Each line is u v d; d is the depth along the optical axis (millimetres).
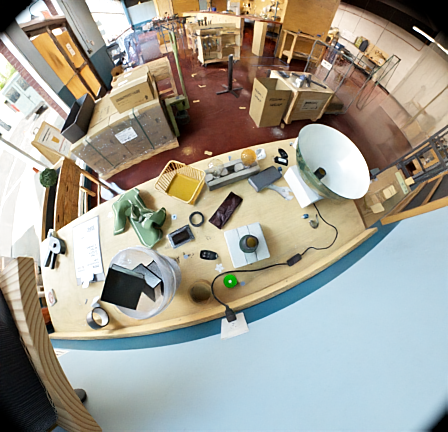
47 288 466
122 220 526
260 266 511
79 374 147
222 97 1958
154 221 500
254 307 405
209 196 572
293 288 421
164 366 208
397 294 131
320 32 1634
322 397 70
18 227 1488
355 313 167
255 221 549
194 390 136
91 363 203
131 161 1574
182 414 91
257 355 188
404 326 78
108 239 535
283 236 535
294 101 1370
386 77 2443
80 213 1327
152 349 287
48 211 795
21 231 1466
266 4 1945
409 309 90
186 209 561
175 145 1662
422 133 1501
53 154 1418
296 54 2295
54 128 1220
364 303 173
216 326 358
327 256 502
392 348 68
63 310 445
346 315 177
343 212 555
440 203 186
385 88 2849
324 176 457
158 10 3356
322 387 82
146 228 499
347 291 242
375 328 112
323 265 439
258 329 273
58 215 754
